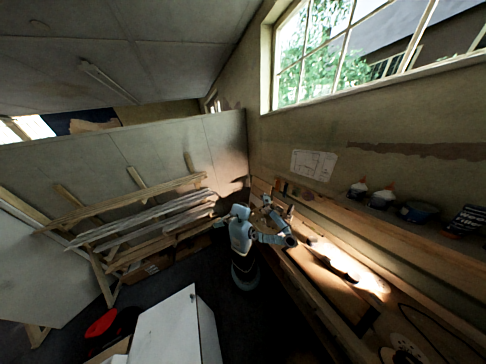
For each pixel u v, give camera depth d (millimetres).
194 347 700
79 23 880
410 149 569
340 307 727
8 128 3147
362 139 709
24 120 3197
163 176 1666
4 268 1133
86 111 3472
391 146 618
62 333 1469
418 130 534
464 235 466
